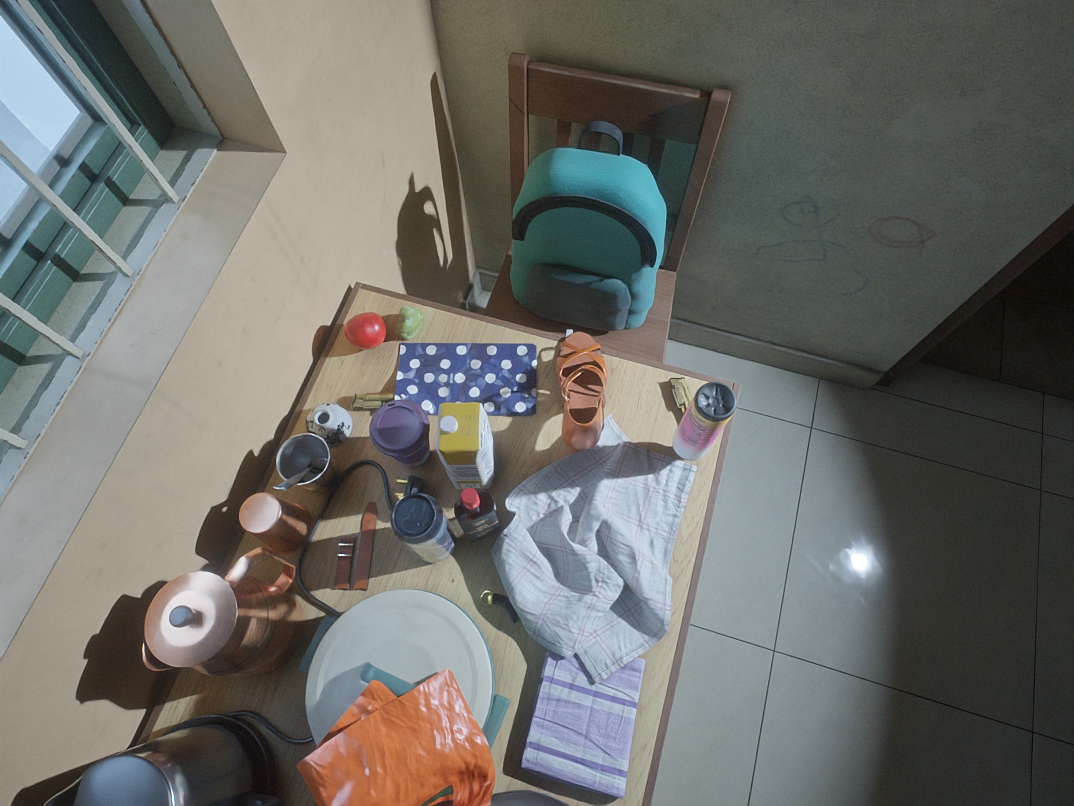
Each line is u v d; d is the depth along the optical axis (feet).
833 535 5.673
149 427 2.507
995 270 4.393
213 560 3.203
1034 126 3.424
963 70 3.275
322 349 3.706
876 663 5.295
